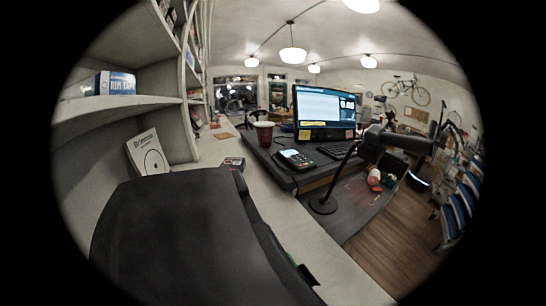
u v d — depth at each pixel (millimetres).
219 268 66
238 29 1259
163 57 267
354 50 1630
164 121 450
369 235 685
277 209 329
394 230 605
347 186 466
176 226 104
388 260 331
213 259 75
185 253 73
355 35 966
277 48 2340
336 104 590
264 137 562
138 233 70
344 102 592
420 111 1501
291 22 984
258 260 84
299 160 423
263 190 409
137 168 255
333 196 422
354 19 495
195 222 117
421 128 1668
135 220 86
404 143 136
